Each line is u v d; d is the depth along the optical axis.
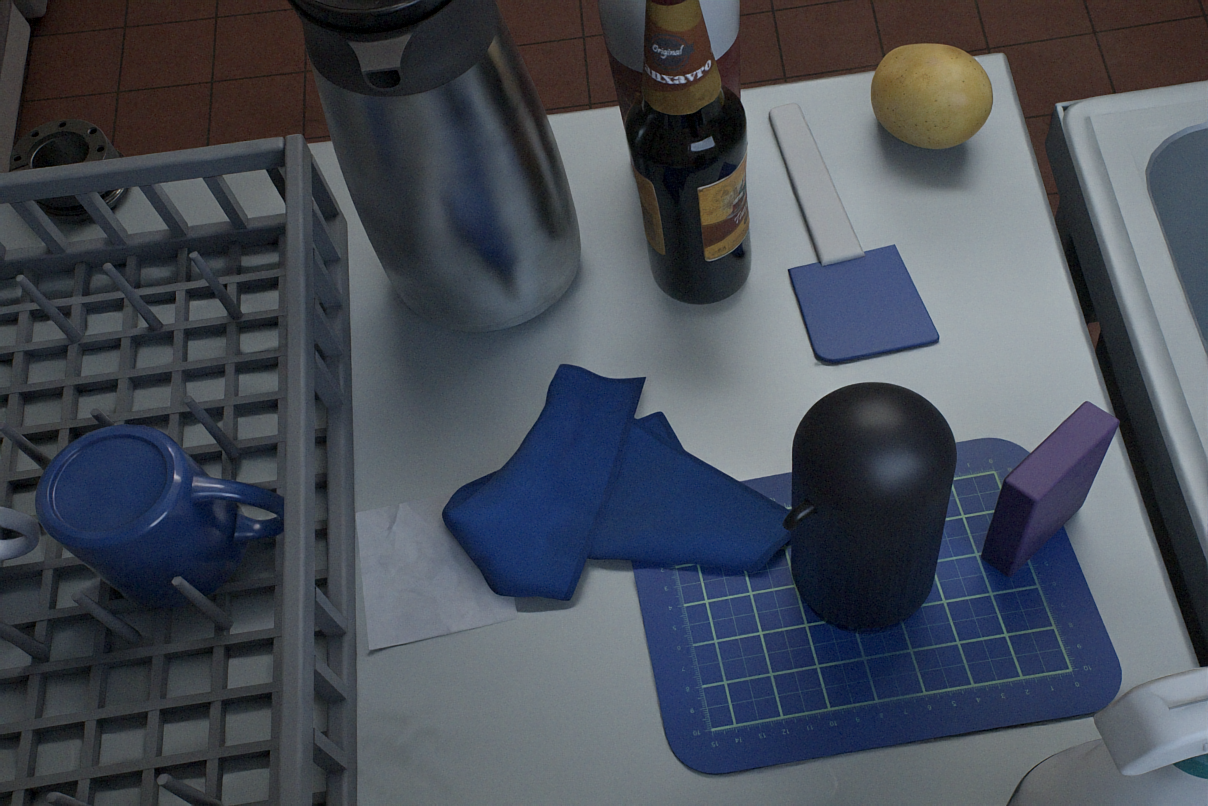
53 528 0.757
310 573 0.743
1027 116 2.084
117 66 2.350
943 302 0.889
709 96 0.746
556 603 0.814
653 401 0.876
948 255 0.907
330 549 0.824
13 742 0.811
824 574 0.712
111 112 2.299
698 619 0.796
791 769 0.751
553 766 0.766
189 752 0.783
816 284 0.901
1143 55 2.115
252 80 2.303
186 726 0.803
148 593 0.808
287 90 2.284
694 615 0.797
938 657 0.770
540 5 2.319
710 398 0.872
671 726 0.766
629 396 0.870
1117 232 0.900
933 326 0.875
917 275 0.902
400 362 0.913
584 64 2.242
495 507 0.812
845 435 0.621
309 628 0.726
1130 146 0.935
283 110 2.263
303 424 0.780
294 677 0.704
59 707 0.818
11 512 0.811
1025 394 0.849
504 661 0.799
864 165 0.952
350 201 0.988
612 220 0.953
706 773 0.754
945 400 0.853
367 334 0.927
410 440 0.882
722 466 0.847
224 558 0.821
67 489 0.772
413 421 0.889
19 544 0.841
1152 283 0.880
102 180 0.899
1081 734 0.745
